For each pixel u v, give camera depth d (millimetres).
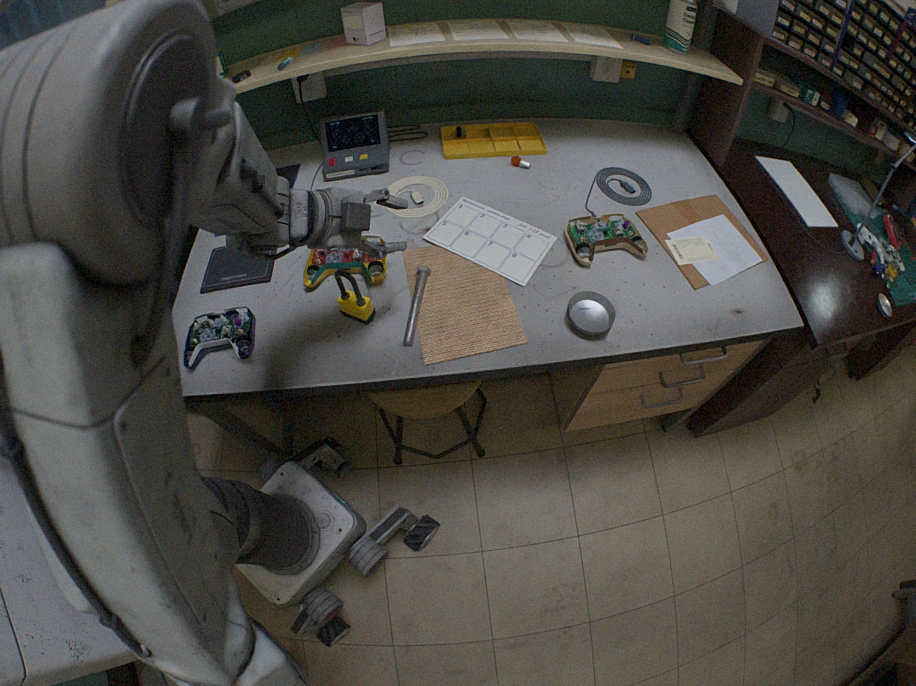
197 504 159
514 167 889
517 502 1235
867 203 935
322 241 462
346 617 1045
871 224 862
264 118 898
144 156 78
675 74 862
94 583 91
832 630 733
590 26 733
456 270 735
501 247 758
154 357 126
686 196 847
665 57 658
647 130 992
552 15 740
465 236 771
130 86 60
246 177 221
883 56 410
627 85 912
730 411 1035
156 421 124
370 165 864
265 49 726
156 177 89
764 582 974
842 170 1033
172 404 142
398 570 1131
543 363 645
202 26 86
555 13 735
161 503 119
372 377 640
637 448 1300
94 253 71
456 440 1346
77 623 145
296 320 698
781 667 730
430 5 707
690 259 740
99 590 93
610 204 825
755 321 670
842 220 852
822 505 1075
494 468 1294
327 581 1106
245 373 648
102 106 52
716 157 916
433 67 858
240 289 740
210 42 98
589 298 687
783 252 764
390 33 697
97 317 83
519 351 656
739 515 1133
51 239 60
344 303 657
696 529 1133
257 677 155
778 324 665
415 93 919
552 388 1427
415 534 1095
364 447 1339
